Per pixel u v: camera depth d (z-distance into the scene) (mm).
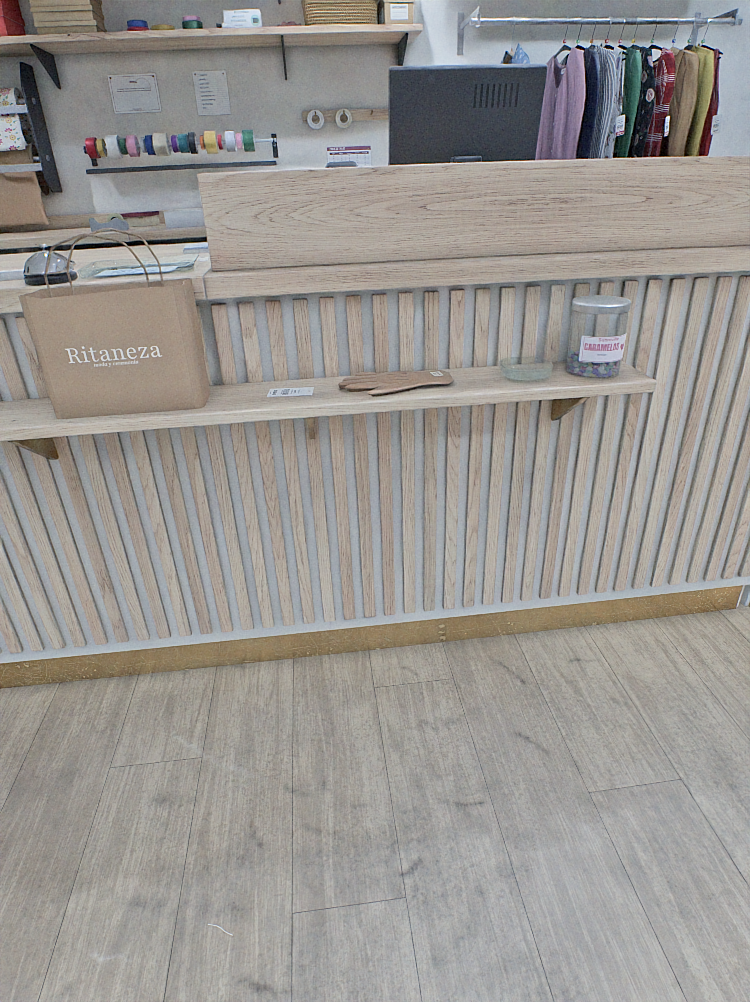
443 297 1109
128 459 1186
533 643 1512
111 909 982
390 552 1350
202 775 1206
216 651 1457
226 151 2783
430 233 1061
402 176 1013
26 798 1170
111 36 2320
